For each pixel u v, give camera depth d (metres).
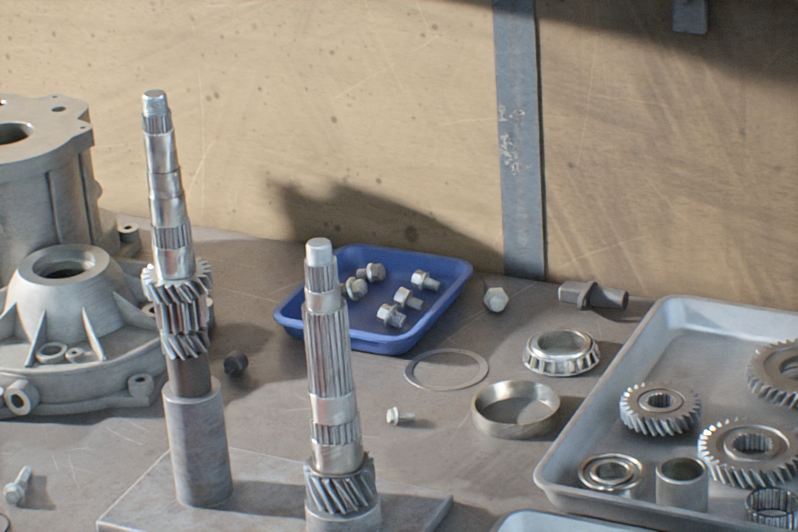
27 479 1.619
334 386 1.453
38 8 1.990
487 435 1.643
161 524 1.538
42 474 1.632
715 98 1.718
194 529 1.529
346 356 1.450
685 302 1.764
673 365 1.717
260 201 1.978
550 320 1.805
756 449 1.594
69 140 1.799
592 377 1.713
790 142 1.706
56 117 1.847
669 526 1.496
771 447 1.567
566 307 1.824
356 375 1.741
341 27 1.848
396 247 1.932
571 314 1.812
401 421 1.671
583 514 1.530
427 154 1.870
